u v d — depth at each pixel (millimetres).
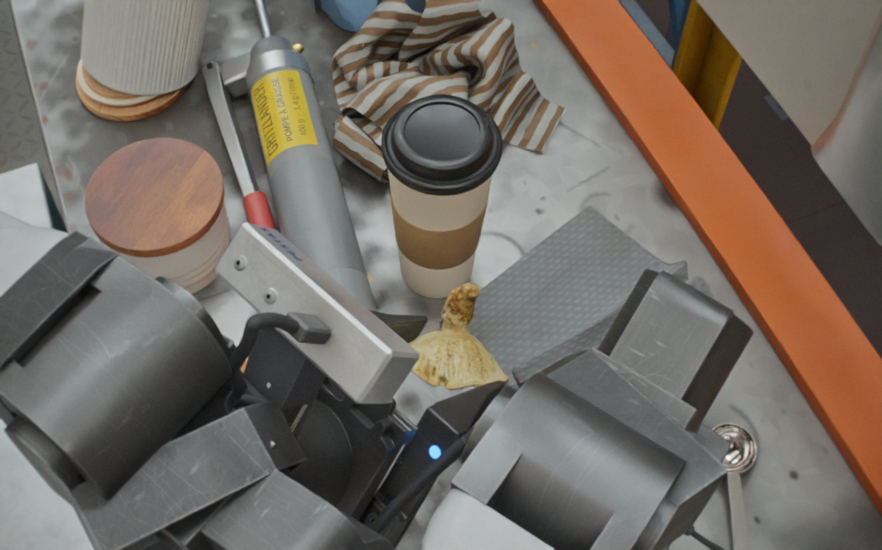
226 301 847
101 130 942
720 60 1105
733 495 745
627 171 928
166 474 372
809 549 742
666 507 383
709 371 455
